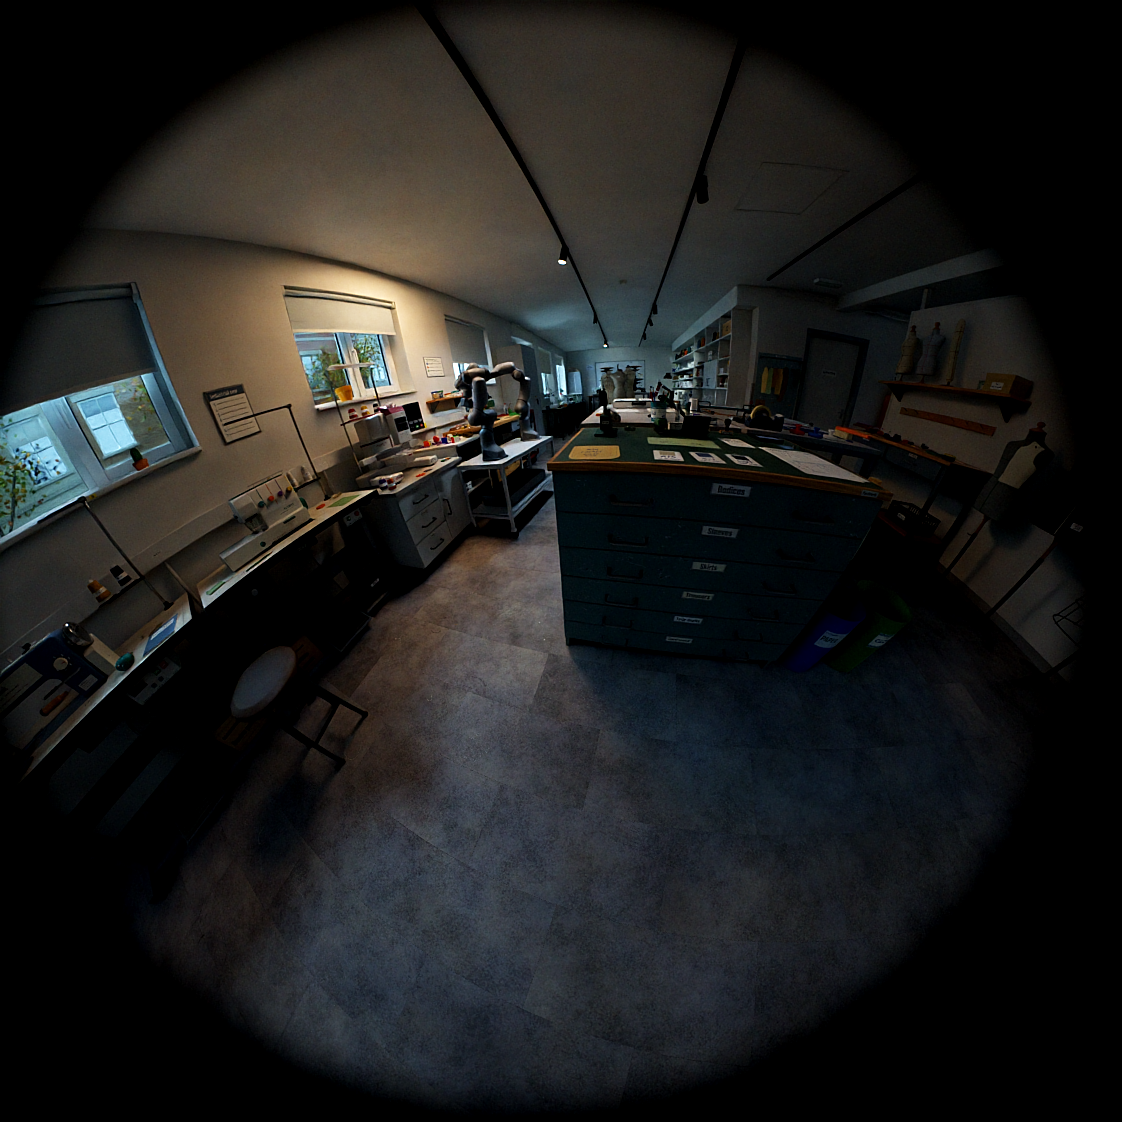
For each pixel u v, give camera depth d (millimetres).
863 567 1121
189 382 590
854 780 383
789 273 1264
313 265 912
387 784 710
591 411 8472
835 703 616
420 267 1494
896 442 974
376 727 912
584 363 7577
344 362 1568
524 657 1176
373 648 1304
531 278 2102
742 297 1888
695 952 213
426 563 1757
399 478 1565
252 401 922
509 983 216
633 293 2571
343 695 1047
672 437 833
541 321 3841
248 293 670
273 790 611
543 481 2569
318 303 1092
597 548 790
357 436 1684
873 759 393
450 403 2681
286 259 751
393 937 293
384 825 583
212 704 718
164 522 616
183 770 541
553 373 6340
